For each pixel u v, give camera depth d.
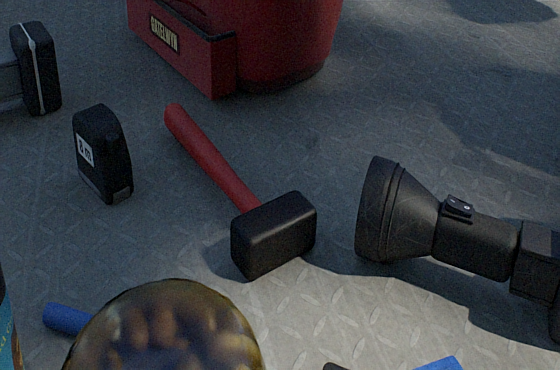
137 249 0.654
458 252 0.601
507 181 0.787
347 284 0.628
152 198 0.725
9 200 0.709
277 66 0.899
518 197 0.761
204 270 0.634
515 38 1.163
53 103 0.862
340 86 0.974
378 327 0.585
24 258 0.636
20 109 0.872
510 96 0.974
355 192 0.753
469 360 0.559
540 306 0.616
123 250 0.652
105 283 0.613
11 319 0.443
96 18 1.145
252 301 0.603
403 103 0.939
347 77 1.000
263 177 0.769
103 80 0.952
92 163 0.702
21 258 0.635
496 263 0.587
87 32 1.093
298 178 0.771
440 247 0.608
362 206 0.606
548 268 0.564
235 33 0.868
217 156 0.731
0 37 1.059
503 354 0.566
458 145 0.850
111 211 0.702
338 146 0.834
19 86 0.840
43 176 0.749
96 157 0.688
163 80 0.962
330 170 0.788
